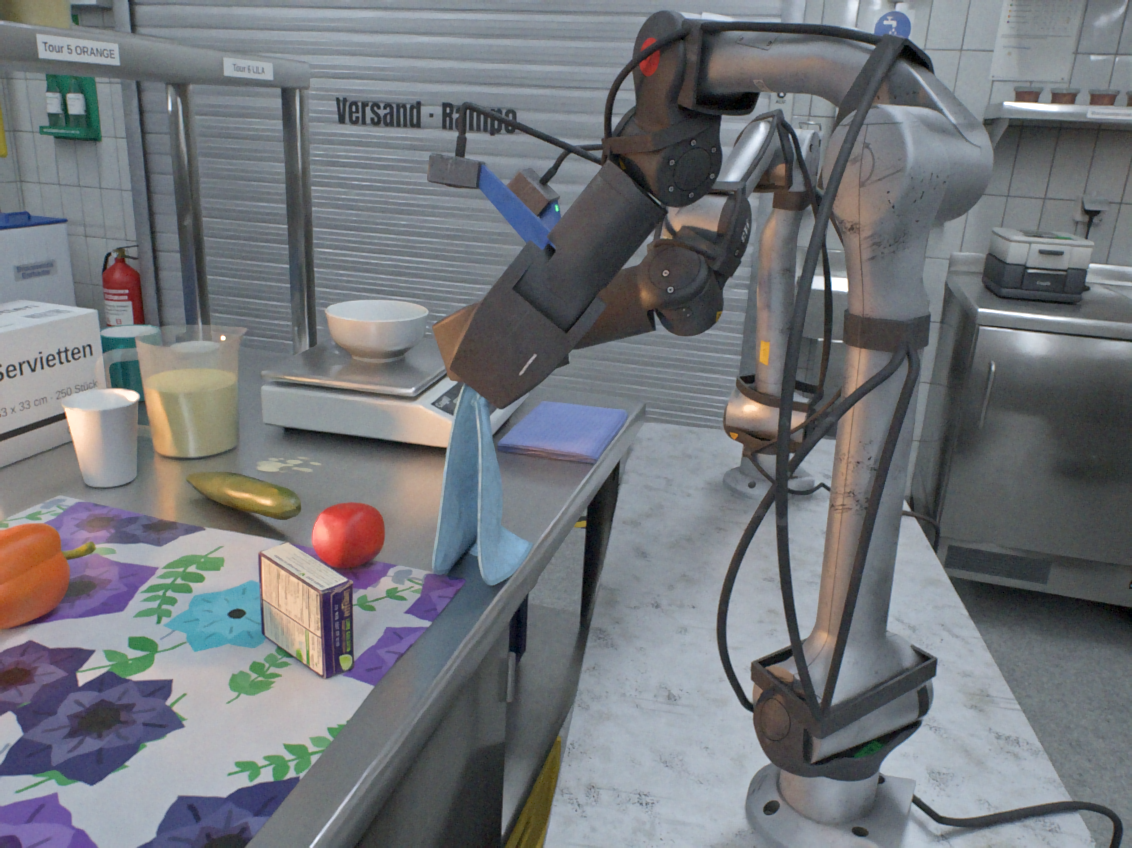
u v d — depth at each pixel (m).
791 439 1.182
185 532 0.868
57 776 0.550
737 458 1.351
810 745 0.576
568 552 2.847
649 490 1.216
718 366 3.148
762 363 1.156
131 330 1.267
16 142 3.789
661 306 0.817
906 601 0.960
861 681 0.583
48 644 0.680
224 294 3.653
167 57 1.067
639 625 0.887
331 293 3.508
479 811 0.835
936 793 0.681
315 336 1.478
